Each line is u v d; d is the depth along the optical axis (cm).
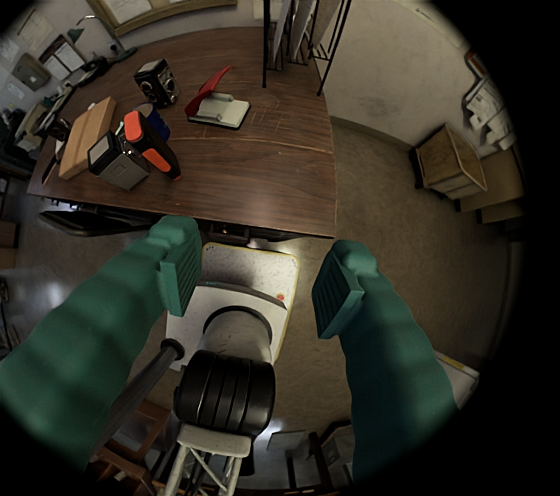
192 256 8.7
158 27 49.3
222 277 80.0
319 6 15.9
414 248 89.0
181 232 8.1
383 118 84.5
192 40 50.7
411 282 84.8
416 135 79.0
